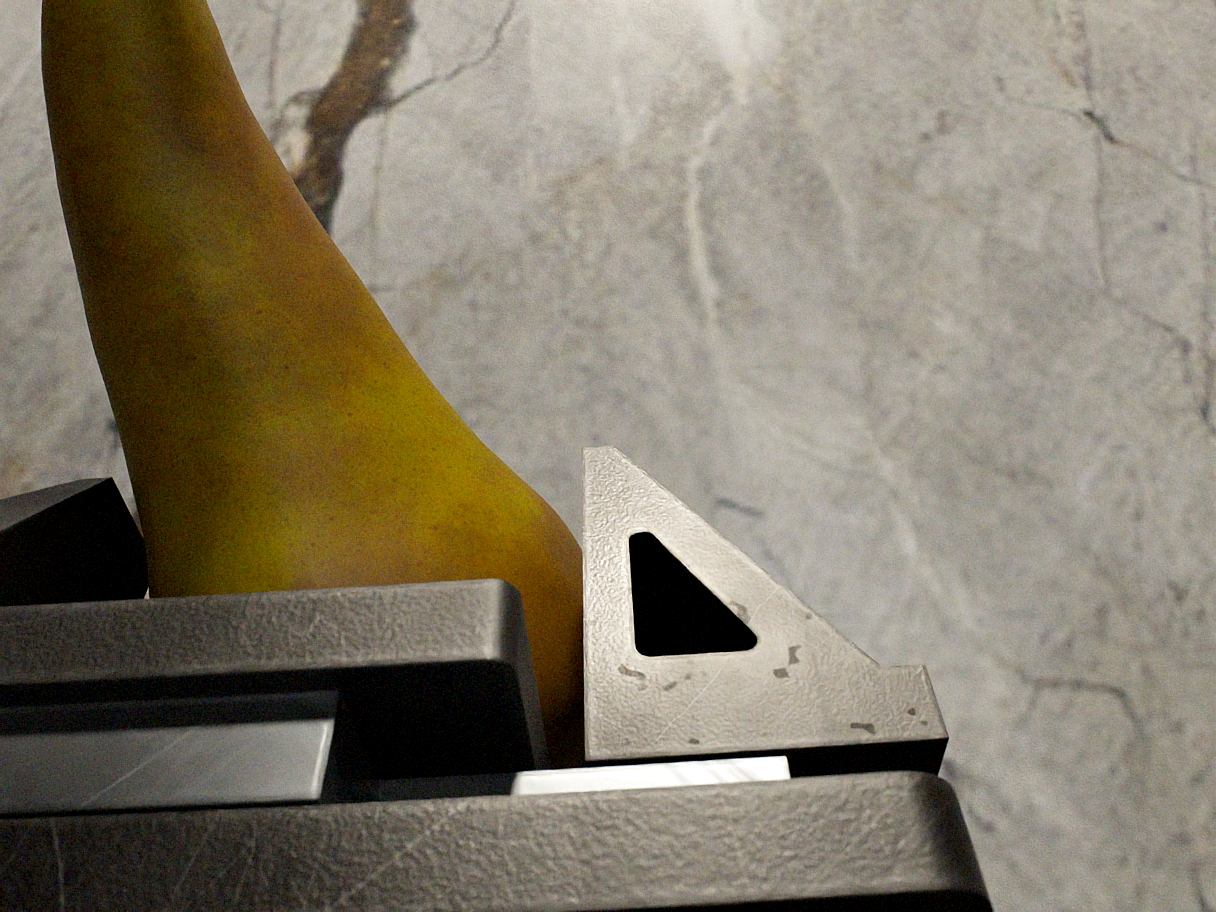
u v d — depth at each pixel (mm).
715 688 92
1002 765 270
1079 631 282
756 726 89
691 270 321
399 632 67
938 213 327
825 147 336
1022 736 273
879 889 52
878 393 307
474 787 67
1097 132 337
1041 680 278
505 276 321
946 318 315
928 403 305
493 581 70
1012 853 263
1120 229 325
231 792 61
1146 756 271
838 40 351
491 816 56
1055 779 269
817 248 323
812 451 301
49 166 338
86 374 312
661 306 317
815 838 54
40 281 323
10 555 101
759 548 291
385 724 69
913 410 305
